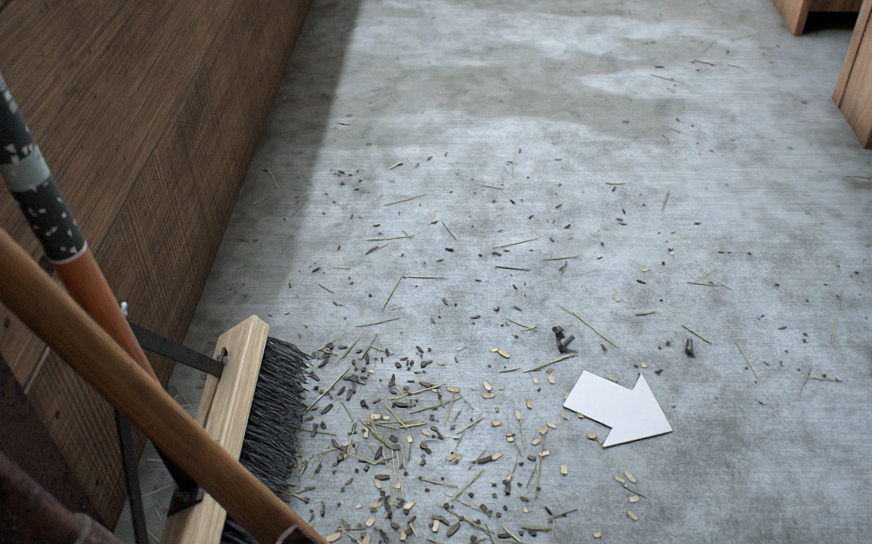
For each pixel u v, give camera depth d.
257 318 1.006
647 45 1.739
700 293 1.167
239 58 1.391
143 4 0.988
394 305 1.180
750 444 0.971
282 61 1.698
